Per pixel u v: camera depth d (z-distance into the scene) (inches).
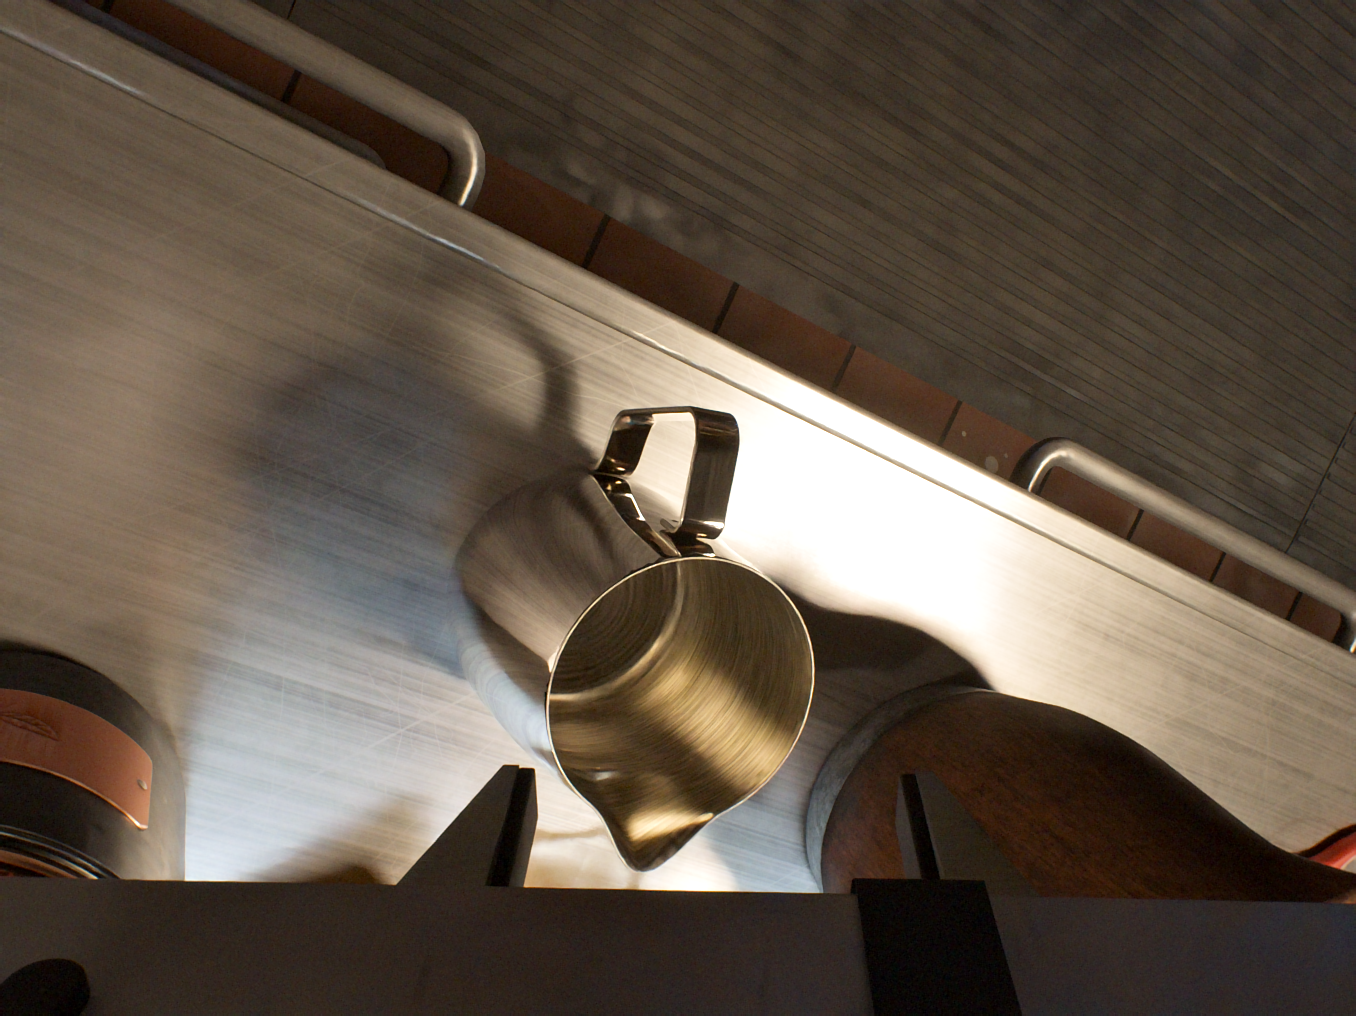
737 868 18.85
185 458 14.80
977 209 52.59
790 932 3.61
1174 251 56.56
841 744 18.83
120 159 13.86
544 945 3.57
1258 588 63.25
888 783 16.94
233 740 15.74
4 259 13.68
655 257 48.26
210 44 41.28
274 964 3.51
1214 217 57.00
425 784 16.78
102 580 14.77
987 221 52.89
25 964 3.52
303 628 15.74
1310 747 22.66
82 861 10.60
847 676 18.78
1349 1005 3.34
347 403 15.32
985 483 18.91
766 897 3.74
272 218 14.55
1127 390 57.44
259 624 15.53
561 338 16.08
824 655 18.56
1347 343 61.44
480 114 44.69
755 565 17.81
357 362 15.25
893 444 18.19
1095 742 16.25
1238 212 57.41
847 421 17.84
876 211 50.91
